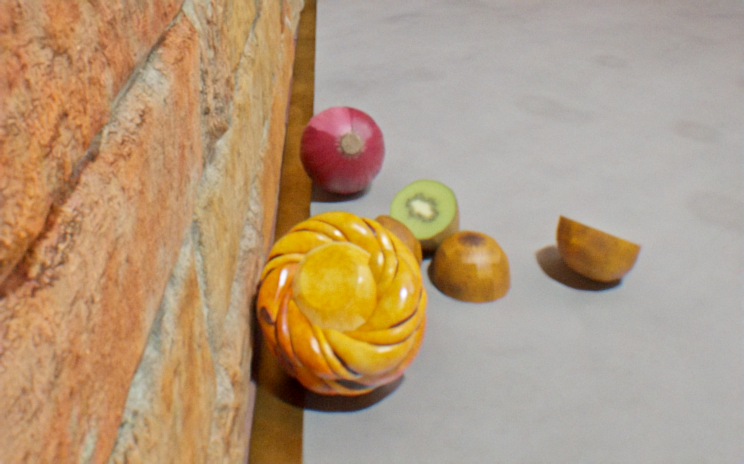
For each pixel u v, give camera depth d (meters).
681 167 0.645
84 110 0.157
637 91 0.816
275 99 0.676
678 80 0.840
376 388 0.419
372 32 1.094
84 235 0.159
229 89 0.397
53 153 0.139
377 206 0.612
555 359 0.433
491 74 0.895
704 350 0.433
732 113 0.746
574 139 0.711
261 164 0.536
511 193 0.620
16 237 0.122
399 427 0.392
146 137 0.214
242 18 0.479
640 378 0.415
